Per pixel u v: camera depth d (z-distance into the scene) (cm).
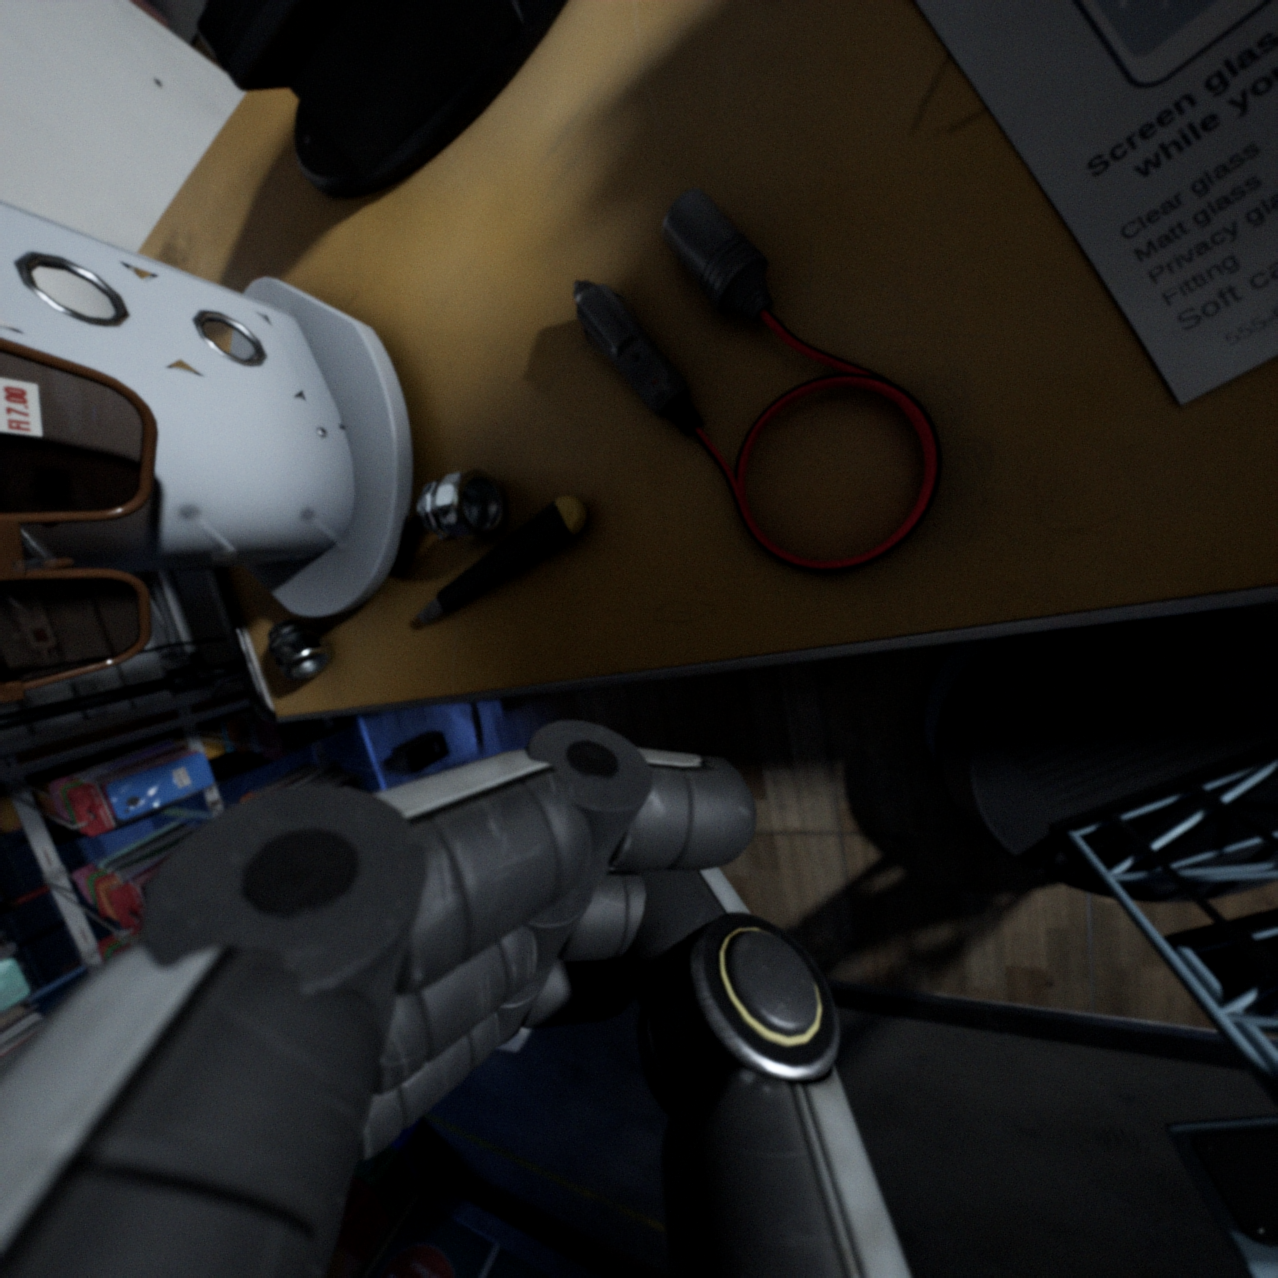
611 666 26.0
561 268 21.9
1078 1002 112.2
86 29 37.4
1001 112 14.3
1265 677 64.7
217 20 17.5
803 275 17.9
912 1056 135.2
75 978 488.9
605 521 24.1
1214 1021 46.2
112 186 38.1
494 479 25.3
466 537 24.7
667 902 8.9
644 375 19.8
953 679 93.7
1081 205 14.1
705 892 9.1
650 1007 8.4
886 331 17.3
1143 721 72.1
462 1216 266.3
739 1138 5.8
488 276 23.6
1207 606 15.1
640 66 18.4
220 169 29.9
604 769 7.2
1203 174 12.8
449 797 5.7
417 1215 271.6
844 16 15.4
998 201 15.0
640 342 19.5
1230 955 52.0
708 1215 5.4
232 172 29.5
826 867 133.0
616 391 22.3
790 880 138.8
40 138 34.2
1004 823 84.5
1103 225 14.0
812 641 21.2
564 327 22.5
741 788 8.3
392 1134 7.3
